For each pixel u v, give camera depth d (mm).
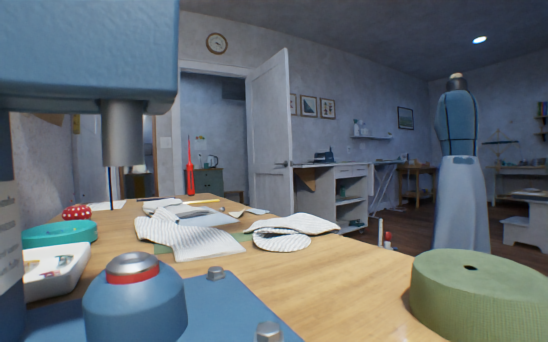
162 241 311
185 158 4192
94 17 89
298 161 3374
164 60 104
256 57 3034
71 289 179
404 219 3535
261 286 199
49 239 263
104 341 94
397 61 4165
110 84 93
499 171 3794
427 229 2936
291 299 176
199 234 344
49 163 538
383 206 4347
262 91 2655
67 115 701
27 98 88
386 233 1246
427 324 129
